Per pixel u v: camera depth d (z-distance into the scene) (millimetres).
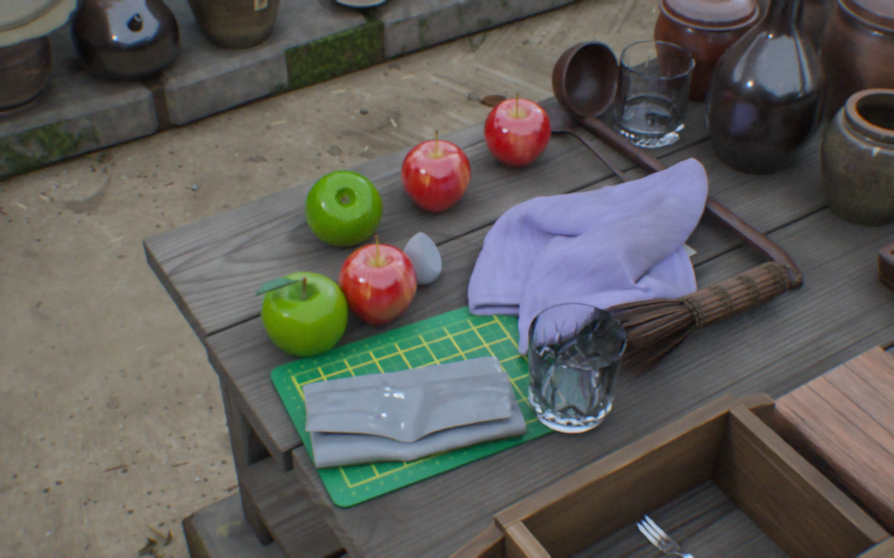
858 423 974
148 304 1996
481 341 1076
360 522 921
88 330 1945
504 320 1098
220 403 1821
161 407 1813
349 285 1057
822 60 1327
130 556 1600
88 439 1762
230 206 2211
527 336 1058
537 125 1250
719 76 1239
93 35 2242
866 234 1208
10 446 1750
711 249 1188
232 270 1156
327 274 1152
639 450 864
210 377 1864
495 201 1247
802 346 1079
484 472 961
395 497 940
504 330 1087
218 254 1175
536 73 2595
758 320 1106
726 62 1234
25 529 1633
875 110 1228
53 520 1646
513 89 2542
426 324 1093
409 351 1065
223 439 1764
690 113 1383
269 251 1179
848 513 821
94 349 1911
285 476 1333
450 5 2620
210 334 1089
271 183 2268
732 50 1236
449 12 2630
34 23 2061
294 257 1172
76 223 2167
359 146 2369
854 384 1009
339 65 2554
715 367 1057
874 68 1256
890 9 1225
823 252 1185
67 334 1938
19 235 2138
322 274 1152
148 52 2268
